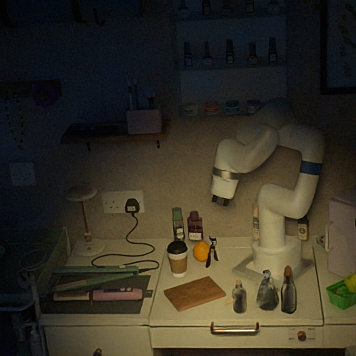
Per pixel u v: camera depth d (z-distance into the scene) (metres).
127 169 2.335
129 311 2.007
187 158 2.298
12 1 2.009
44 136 2.313
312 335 1.962
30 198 2.418
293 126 1.984
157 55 2.161
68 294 2.051
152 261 2.265
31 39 2.178
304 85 2.157
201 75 2.170
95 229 2.445
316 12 2.061
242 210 2.359
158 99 2.221
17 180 2.382
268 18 2.077
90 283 2.140
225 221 2.383
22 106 2.276
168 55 2.158
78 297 2.048
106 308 2.030
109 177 2.354
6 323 2.535
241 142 1.870
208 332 1.995
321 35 2.058
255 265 2.134
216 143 2.266
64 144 2.319
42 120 2.290
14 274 2.238
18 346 2.402
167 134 2.153
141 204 2.376
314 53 2.112
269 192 2.024
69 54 2.187
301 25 2.081
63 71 2.212
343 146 2.229
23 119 2.295
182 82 2.186
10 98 2.193
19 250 2.385
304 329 1.956
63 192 2.395
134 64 2.180
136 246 2.370
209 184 2.330
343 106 2.173
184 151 2.288
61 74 2.217
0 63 2.221
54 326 2.017
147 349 2.017
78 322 2.001
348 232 1.995
